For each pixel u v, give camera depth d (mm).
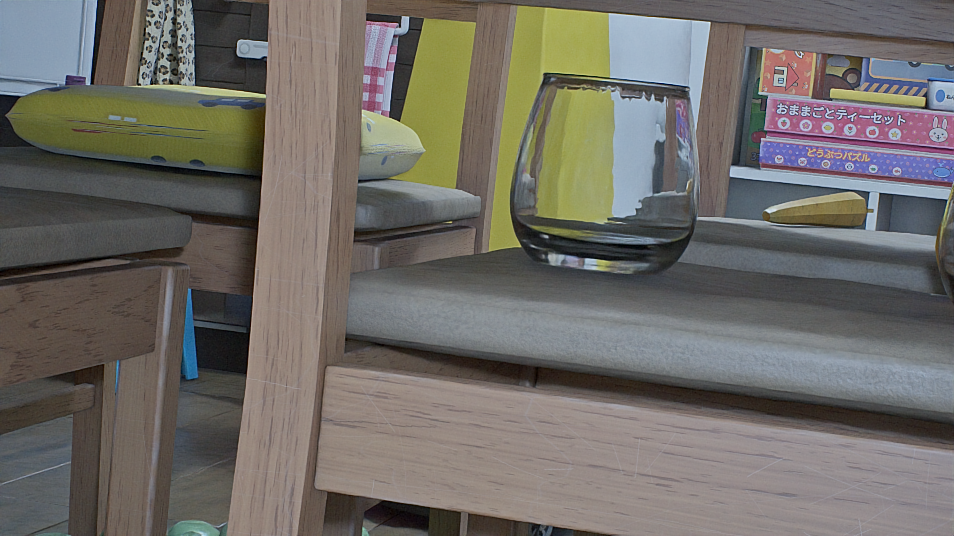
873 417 1223
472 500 901
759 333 901
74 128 1814
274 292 912
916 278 1572
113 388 2204
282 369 914
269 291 913
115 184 1732
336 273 919
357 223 1689
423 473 906
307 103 898
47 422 3084
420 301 933
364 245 1698
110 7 2150
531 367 1273
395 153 1963
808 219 1826
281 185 907
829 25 1731
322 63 893
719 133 1998
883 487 852
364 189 1786
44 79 3744
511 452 895
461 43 2615
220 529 2467
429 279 970
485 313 924
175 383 1343
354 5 901
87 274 1211
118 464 1333
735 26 2004
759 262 1602
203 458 2917
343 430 916
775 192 3983
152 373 1324
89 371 2178
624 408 881
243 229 1727
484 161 2058
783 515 864
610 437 883
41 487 2608
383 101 3615
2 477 2646
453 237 1970
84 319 1210
